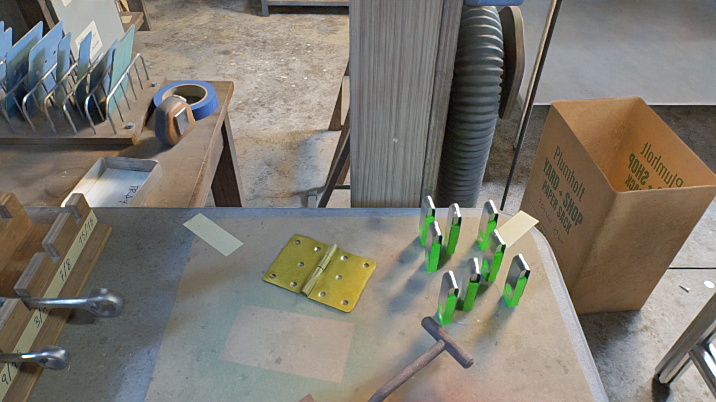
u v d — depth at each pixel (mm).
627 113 1569
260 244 550
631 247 1362
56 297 481
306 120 2341
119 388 429
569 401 423
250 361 448
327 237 558
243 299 497
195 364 445
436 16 478
